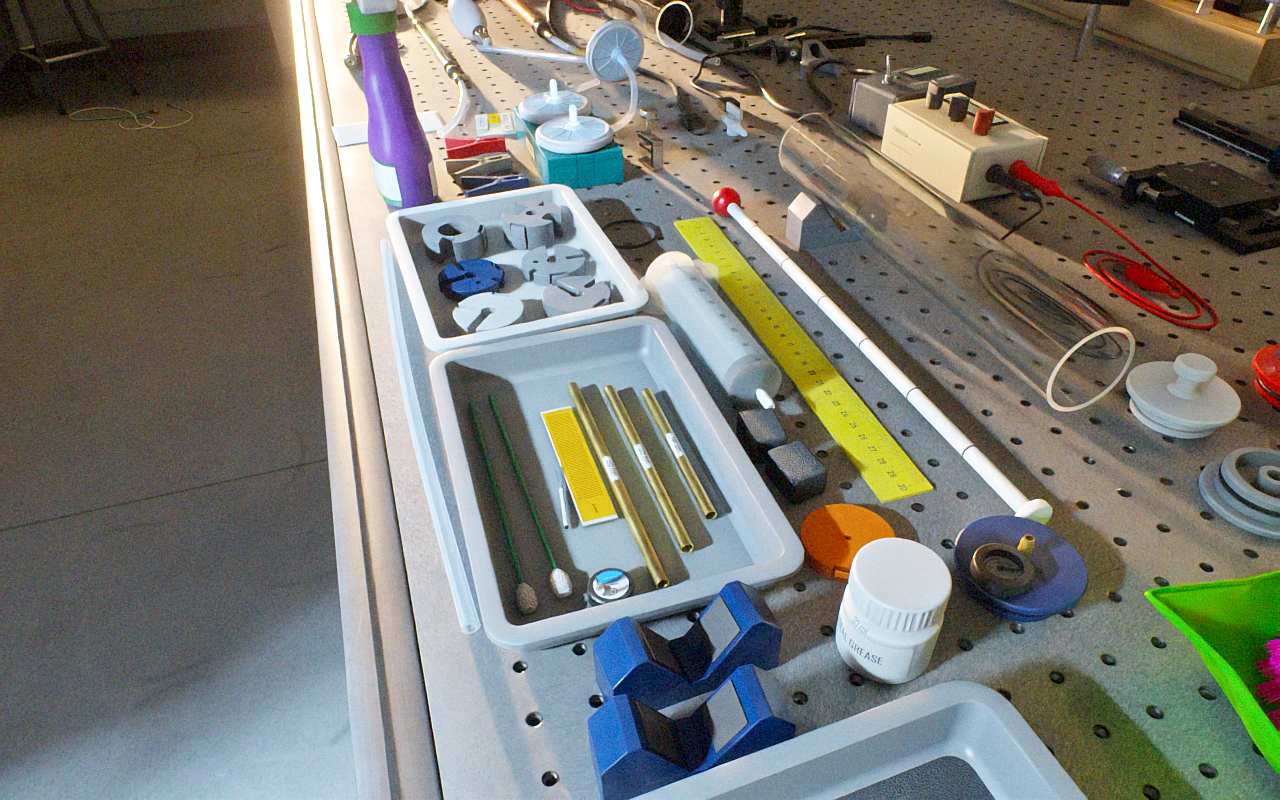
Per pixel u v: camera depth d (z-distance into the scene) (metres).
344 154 0.746
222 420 1.912
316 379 2.024
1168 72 0.881
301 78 0.940
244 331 2.186
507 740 0.320
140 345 2.144
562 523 0.400
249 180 2.894
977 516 0.404
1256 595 0.332
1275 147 0.703
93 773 1.277
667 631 0.357
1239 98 0.821
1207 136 0.748
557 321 0.497
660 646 0.324
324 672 1.406
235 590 1.540
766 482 0.424
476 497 0.388
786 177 0.698
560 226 0.609
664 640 0.333
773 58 0.933
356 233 0.633
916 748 0.305
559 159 0.665
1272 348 0.478
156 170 2.968
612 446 0.442
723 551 0.386
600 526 0.399
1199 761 0.310
